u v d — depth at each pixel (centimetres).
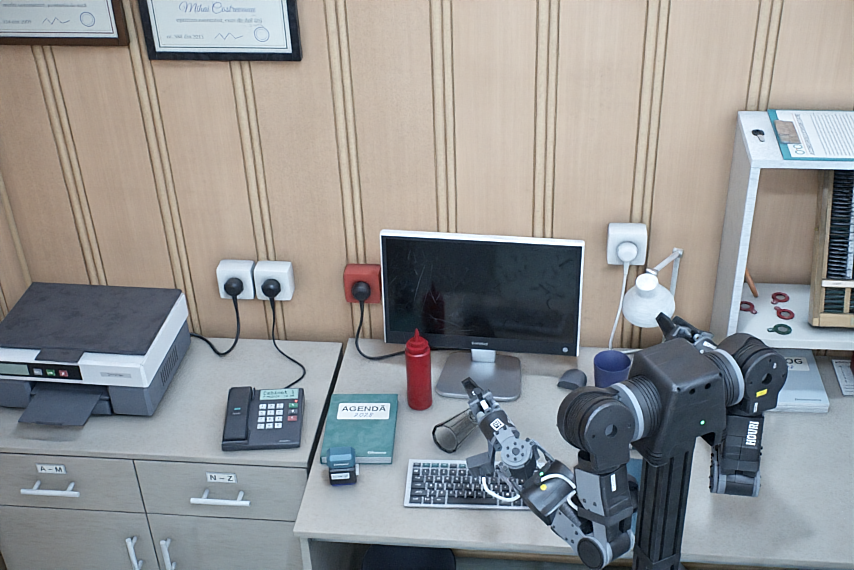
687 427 180.3
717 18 219.2
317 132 242.7
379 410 245.2
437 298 246.9
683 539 213.5
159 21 230.6
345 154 245.1
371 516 221.2
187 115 243.8
